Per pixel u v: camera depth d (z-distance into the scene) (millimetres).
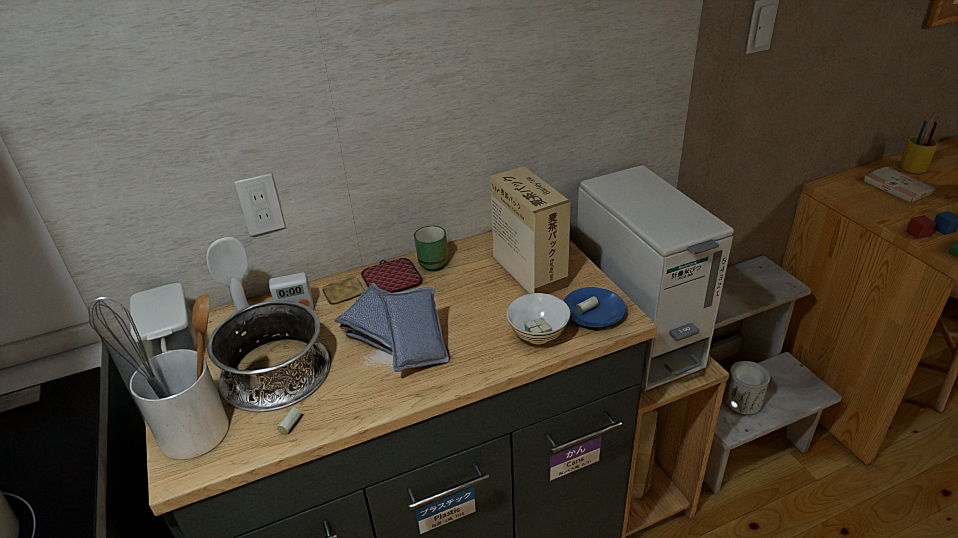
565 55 1402
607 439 1413
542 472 1380
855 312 1888
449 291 1383
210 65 1136
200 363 1037
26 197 1126
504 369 1195
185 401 1004
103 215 1195
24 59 1026
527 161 1506
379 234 1449
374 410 1131
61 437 1107
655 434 1725
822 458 2032
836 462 2018
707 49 1543
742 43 1575
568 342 1244
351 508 1196
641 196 1463
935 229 1710
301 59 1191
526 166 1512
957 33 1865
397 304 1179
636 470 1800
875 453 1983
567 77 1432
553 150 1519
